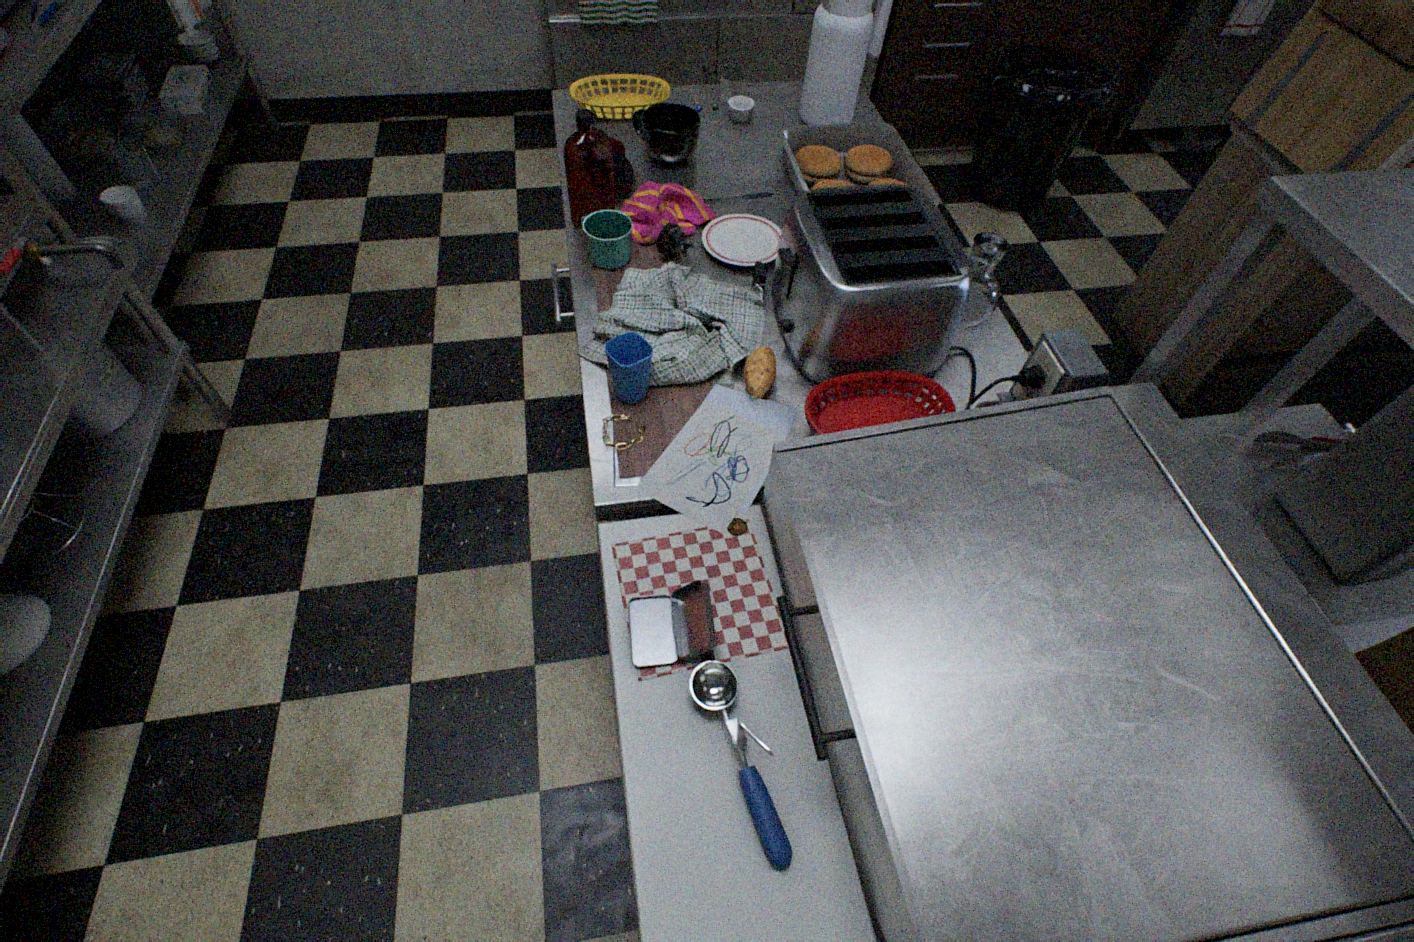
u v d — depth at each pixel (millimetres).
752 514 1019
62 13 1835
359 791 1608
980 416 940
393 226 2823
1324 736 691
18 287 1647
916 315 1069
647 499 1027
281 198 2899
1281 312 2299
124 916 1451
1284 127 1935
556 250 2779
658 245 1315
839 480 893
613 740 1698
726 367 1185
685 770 810
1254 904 616
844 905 739
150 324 1889
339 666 1774
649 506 1041
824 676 818
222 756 1639
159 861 1510
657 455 1073
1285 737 692
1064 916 618
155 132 2452
